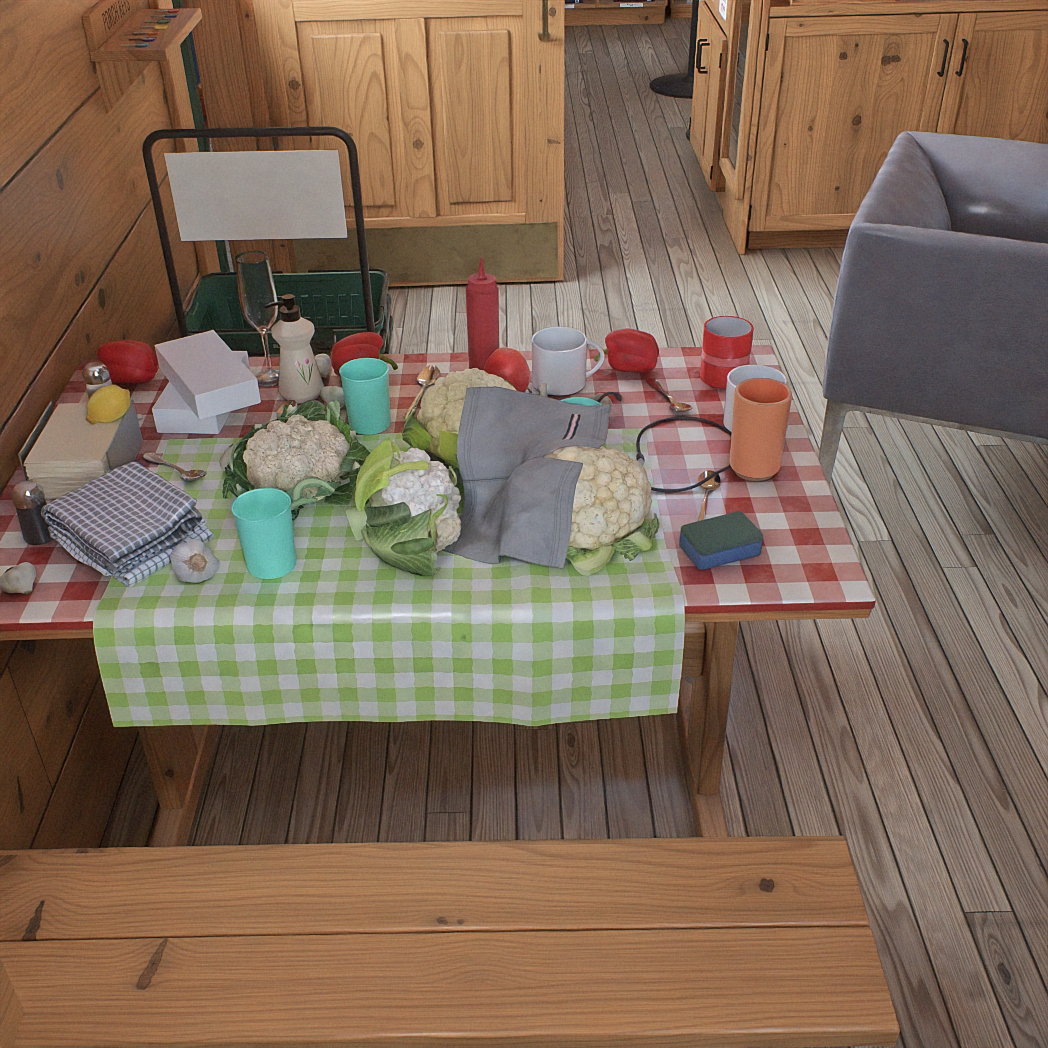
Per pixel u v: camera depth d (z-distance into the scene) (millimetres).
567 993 1393
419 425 1707
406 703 1571
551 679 1542
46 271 1966
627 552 1569
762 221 4164
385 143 3756
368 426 1844
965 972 1913
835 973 1409
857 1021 1360
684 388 1960
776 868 1532
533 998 1388
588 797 2217
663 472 1757
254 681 1538
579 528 1546
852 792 2218
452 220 3910
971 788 2222
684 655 2010
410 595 1524
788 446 1810
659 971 1414
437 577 1558
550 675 1538
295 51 3577
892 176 2795
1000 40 3836
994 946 1951
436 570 1512
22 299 1867
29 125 1915
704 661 2013
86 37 2183
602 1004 1381
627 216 4547
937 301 2571
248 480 1722
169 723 1584
